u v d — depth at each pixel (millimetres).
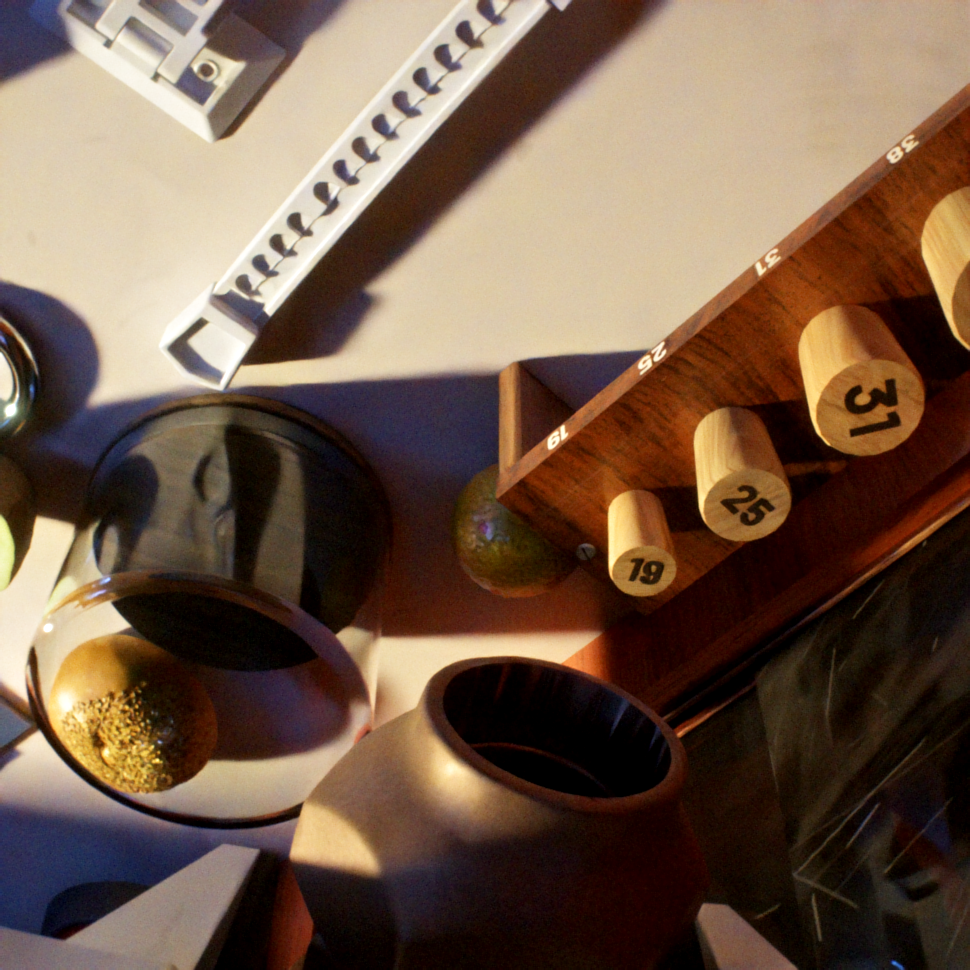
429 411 459
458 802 119
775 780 514
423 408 458
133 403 457
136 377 451
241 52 380
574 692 139
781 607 450
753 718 494
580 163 408
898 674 483
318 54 387
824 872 549
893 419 340
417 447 467
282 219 403
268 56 383
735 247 424
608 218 418
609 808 117
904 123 398
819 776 514
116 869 604
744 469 348
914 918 573
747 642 459
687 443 382
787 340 363
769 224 419
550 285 432
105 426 462
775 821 529
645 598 415
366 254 426
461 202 415
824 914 567
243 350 427
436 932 115
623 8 379
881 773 471
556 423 438
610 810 117
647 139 403
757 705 471
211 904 129
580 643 519
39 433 463
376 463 471
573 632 515
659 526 378
